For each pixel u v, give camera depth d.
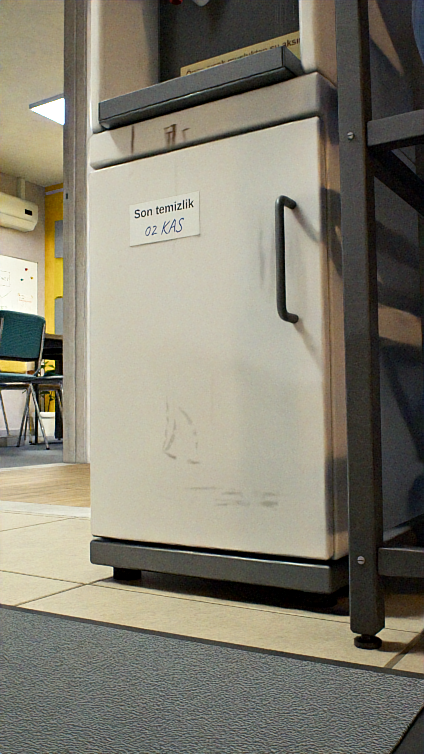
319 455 0.725
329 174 0.753
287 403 0.746
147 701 0.490
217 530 0.785
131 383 0.855
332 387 0.741
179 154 0.830
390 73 0.950
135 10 0.965
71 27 3.173
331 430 0.738
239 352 0.778
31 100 5.645
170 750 0.417
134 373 0.853
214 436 0.791
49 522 1.376
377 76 0.902
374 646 0.609
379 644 0.612
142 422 0.844
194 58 0.979
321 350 0.728
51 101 5.587
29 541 1.162
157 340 0.837
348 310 0.627
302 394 0.737
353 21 0.634
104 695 0.501
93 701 0.491
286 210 0.754
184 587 0.842
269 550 0.750
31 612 0.727
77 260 3.113
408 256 0.982
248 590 0.824
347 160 0.632
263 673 0.541
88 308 3.091
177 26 0.997
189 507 0.805
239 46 0.942
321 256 0.734
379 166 0.676
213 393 0.794
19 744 0.425
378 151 0.637
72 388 3.085
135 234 0.859
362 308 0.620
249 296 0.774
